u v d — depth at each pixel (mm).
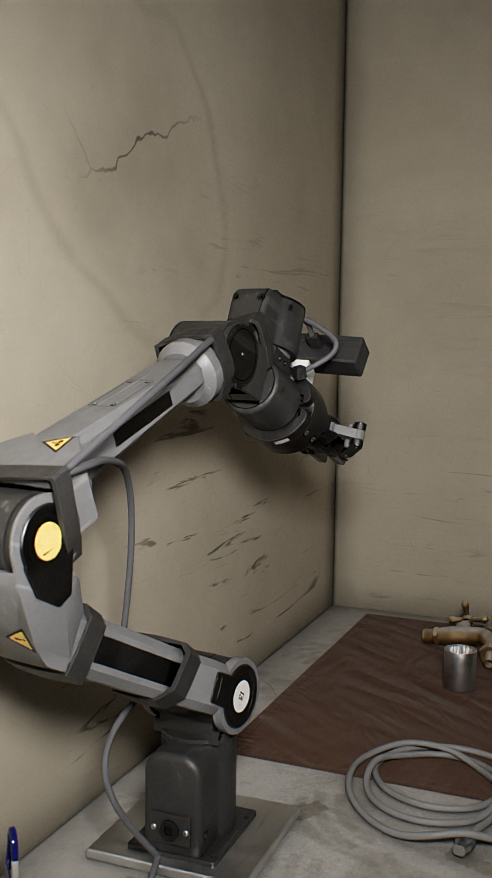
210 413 1106
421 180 1471
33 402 785
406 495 1522
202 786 769
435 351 1485
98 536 890
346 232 1523
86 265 848
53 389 810
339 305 1545
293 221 1328
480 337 1458
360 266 1519
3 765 772
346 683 1208
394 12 1465
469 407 1473
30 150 764
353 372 923
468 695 1172
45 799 830
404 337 1502
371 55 1484
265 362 829
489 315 1450
